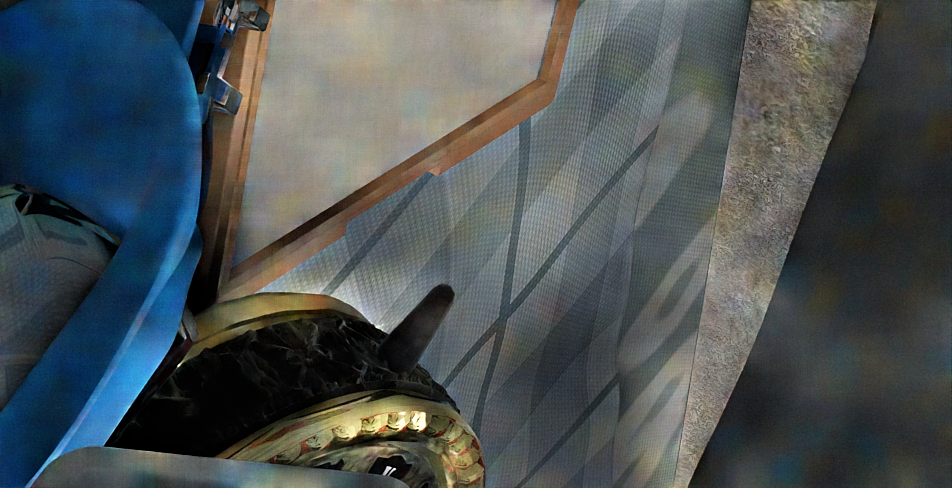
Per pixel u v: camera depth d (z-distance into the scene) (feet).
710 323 1.935
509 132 1.182
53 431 0.627
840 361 0.320
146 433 0.853
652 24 1.268
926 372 0.310
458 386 1.292
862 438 0.310
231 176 0.897
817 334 0.326
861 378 0.316
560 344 1.387
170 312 0.669
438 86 1.010
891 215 0.329
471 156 1.158
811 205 0.349
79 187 0.682
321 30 0.904
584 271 1.354
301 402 0.868
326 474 0.443
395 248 1.137
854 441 0.311
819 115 1.695
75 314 0.654
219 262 0.922
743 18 1.391
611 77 1.258
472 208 1.191
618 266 1.401
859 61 1.634
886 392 0.312
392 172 1.015
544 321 1.338
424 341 0.909
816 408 0.319
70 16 0.682
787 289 0.340
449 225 1.177
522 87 1.082
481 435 1.349
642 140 1.340
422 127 1.017
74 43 0.681
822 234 0.338
